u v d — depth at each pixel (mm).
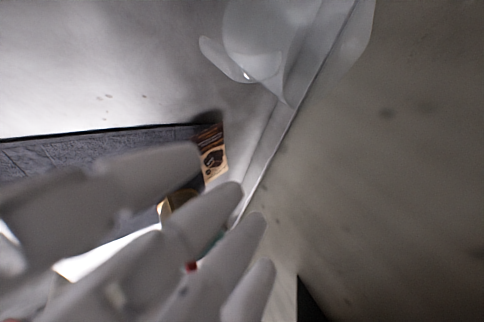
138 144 266
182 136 301
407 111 220
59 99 184
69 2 145
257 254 585
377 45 234
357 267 306
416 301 243
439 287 221
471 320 203
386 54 228
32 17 140
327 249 351
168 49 206
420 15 198
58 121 196
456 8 177
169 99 248
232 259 52
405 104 220
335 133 300
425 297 234
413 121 217
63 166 229
